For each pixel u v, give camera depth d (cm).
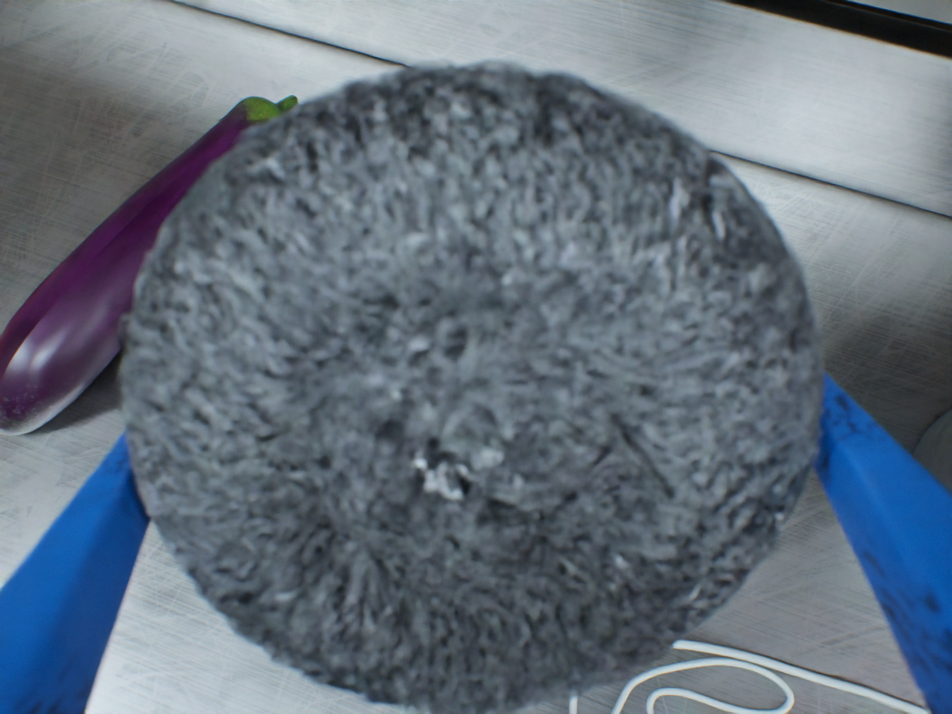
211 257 10.2
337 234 9.7
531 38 41.3
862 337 40.4
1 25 49.2
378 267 9.7
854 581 36.5
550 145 10.0
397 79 10.5
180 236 10.4
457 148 9.6
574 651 11.6
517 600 11.7
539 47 41.7
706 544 11.1
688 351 10.2
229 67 47.5
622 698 34.9
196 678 36.2
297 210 9.7
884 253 41.9
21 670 9.3
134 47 48.2
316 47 47.7
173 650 36.7
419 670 12.1
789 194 43.2
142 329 10.7
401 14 43.1
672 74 40.1
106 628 10.9
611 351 10.3
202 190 10.5
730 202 11.2
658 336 10.0
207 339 10.1
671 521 10.9
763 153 43.0
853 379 39.7
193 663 36.4
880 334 40.4
